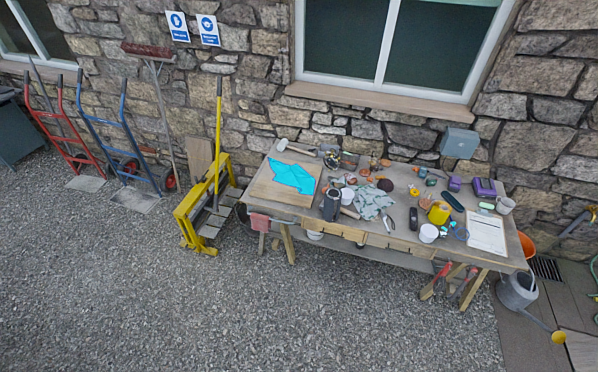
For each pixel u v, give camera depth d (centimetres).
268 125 252.7
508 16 165.4
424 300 228.2
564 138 189.8
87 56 258.7
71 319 213.6
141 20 216.6
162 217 284.1
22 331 207.3
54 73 284.2
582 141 187.9
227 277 239.9
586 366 198.2
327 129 237.1
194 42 216.5
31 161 340.1
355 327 213.5
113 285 233.1
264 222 193.5
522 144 199.9
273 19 190.0
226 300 225.9
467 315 221.4
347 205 194.2
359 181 211.3
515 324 217.1
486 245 172.7
